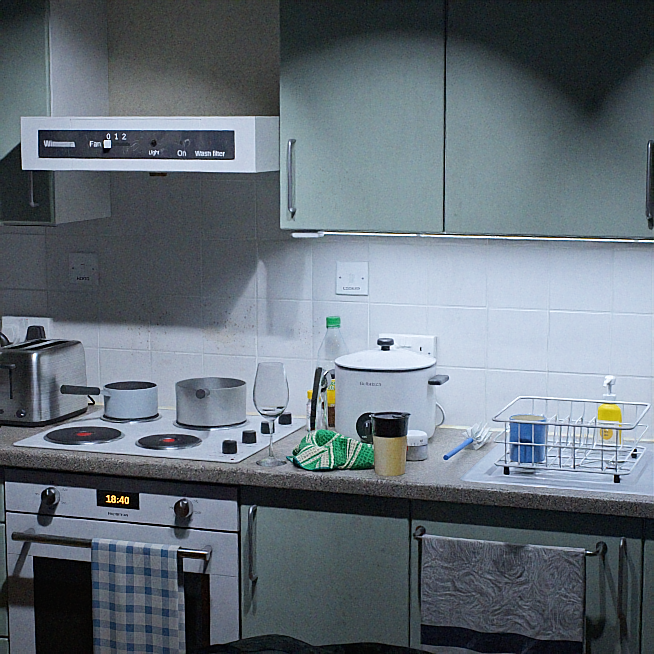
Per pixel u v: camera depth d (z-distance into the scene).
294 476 3.415
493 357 3.846
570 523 3.247
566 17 3.369
